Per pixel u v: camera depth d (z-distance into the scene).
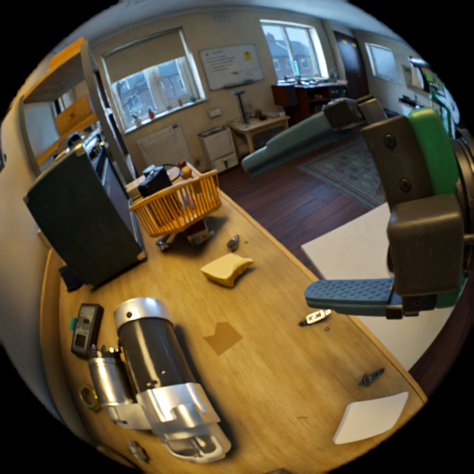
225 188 2.349
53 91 0.550
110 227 0.389
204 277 0.409
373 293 0.091
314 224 1.683
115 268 0.441
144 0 0.525
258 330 0.311
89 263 0.398
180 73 2.062
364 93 3.034
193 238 0.463
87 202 0.337
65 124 0.549
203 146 2.425
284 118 2.309
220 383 0.257
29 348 0.204
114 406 0.162
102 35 0.961
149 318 0.259
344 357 0.239
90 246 0.382
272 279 0.372
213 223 0.516
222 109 2.423
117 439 0.156
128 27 1.121
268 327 0.310
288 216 1.817
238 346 0.298
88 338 0.317
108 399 0.166
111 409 0.158
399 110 2.637
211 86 2.167
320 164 2.313
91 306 0.378
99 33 0.845
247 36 1.871
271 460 0.133
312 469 0.085
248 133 2.253
